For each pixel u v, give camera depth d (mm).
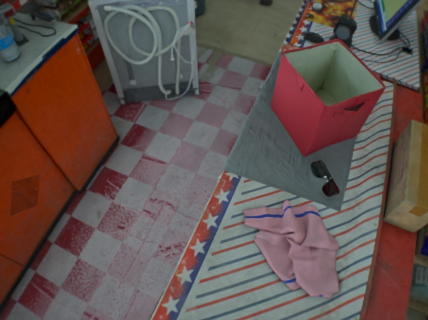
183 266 930
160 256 1715
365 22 1625
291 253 935
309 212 998
